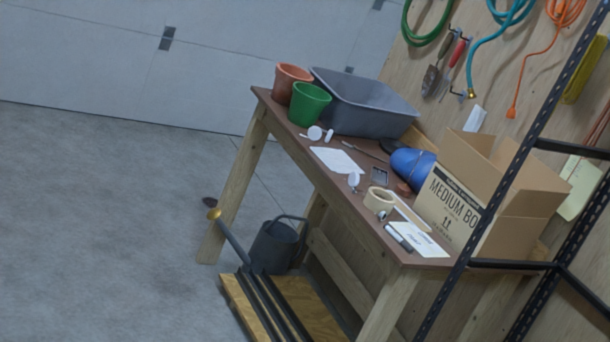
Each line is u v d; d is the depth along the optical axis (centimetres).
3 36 409.8
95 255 338.7
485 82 308.4
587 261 262.2
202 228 391.0
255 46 475.8
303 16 478.8
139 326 309.2
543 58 286.3
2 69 418.7
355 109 313.2
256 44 475.4
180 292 338.4
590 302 254.8
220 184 439.1
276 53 484.6
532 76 289.6
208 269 361.6
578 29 275.1
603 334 254.5
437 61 327.3
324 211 377.9
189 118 483.0
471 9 318.9
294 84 308.4
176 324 318.7
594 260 260.1
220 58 470.1
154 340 305.3
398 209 275.8
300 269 392.0
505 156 283.3
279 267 364.6
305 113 306.8
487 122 305.3
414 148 332.0
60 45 425.0
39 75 428.9
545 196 254.2
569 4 273.1
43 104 438.8
